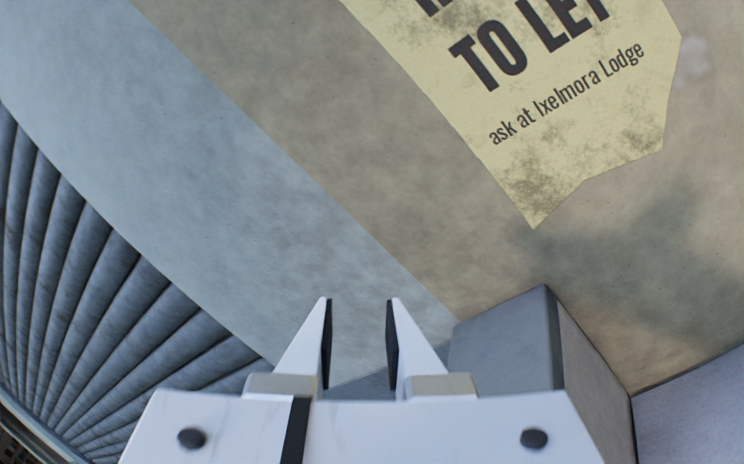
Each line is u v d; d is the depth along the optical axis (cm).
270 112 37.7
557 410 8.6
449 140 35.3
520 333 38.4
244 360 80.1
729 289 35.8
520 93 31.3
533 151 33.9
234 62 35.4
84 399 138.8
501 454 7.5
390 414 8.7
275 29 32.8
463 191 37.9
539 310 38.7
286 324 55.3
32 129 46.6
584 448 7.5
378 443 7.9
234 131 39.7
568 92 30.2
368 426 8.4
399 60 32.2
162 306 76.8
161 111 40.2
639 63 27.0
